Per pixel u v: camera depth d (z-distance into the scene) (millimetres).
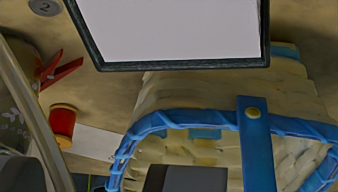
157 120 418
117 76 572
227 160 595
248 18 342
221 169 56
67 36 523
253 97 428
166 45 370
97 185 2376
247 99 426
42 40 530
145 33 360
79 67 563
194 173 55
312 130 428
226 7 335
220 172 56
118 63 391
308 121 434
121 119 642
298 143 520
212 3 333
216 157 596
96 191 2574
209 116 418
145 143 583
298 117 439
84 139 685
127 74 568
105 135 674
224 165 593
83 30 360
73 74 574
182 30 355
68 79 582
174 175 55
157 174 55
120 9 343
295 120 431
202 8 337
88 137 680
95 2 339
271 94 448
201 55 377
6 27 518
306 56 525
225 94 436
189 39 363
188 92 436
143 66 388
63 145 610
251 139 405
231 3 332
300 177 530
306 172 519
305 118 440
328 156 472
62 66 560
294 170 537
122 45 372
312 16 480
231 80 450
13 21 510
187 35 359
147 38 364
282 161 545
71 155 725
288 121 429
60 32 519
